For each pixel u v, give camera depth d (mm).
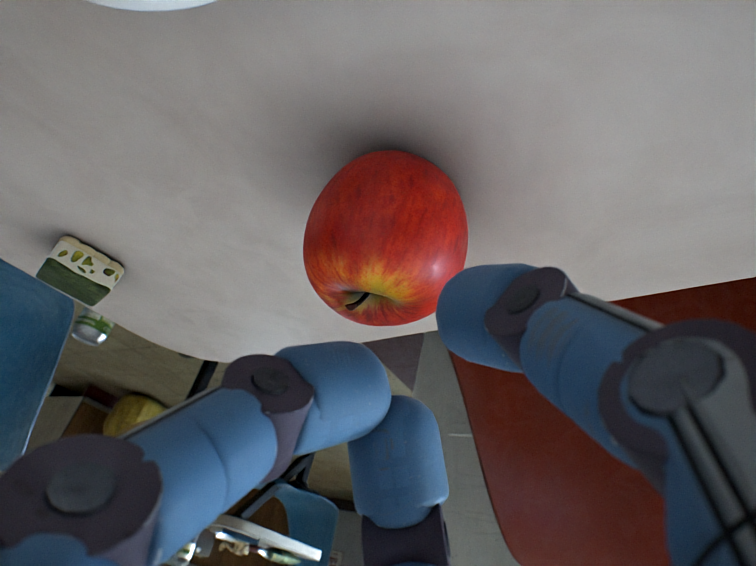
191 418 73
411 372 2193
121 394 3715
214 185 246
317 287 189
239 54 181
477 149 191
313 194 234
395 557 96
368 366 100
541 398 679
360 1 155
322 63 176
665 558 532
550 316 75
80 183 271
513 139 183
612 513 579
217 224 273
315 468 4229
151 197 266
